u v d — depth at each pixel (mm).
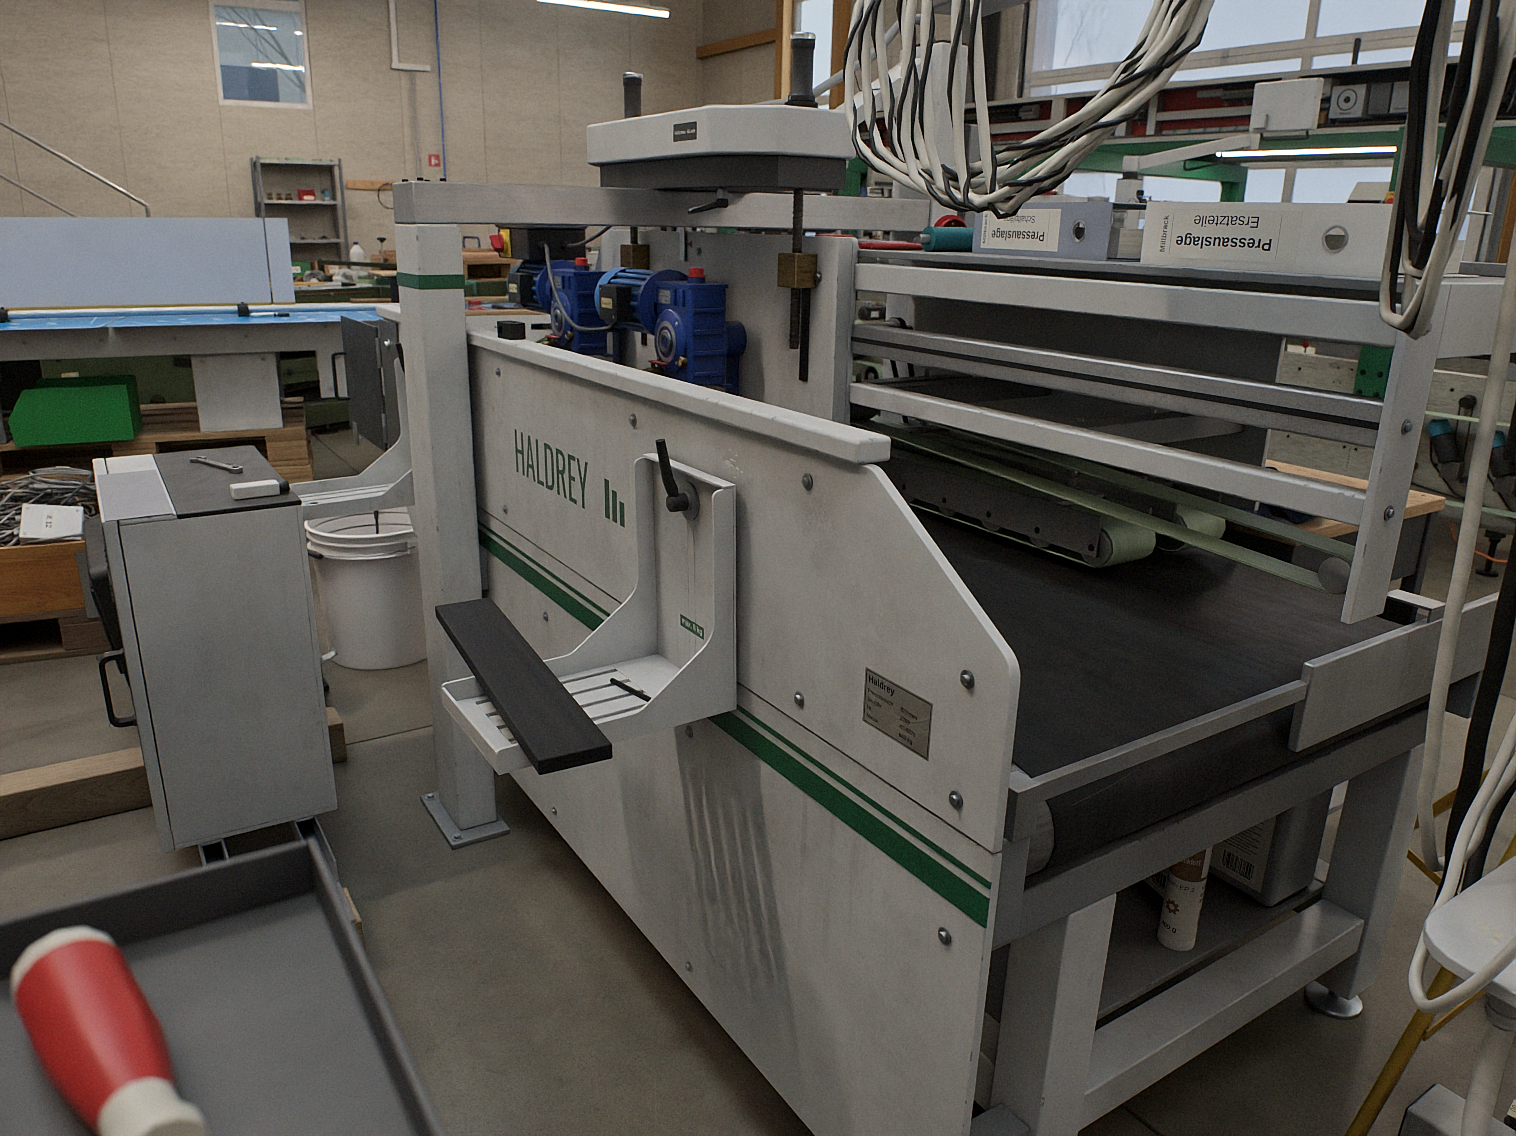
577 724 1139
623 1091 1531
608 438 1485
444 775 2196
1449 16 791
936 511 1894
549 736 1112
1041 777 970
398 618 2923
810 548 1104
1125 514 1482
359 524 3121
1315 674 1183
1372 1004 1724
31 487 3190
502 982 1747
